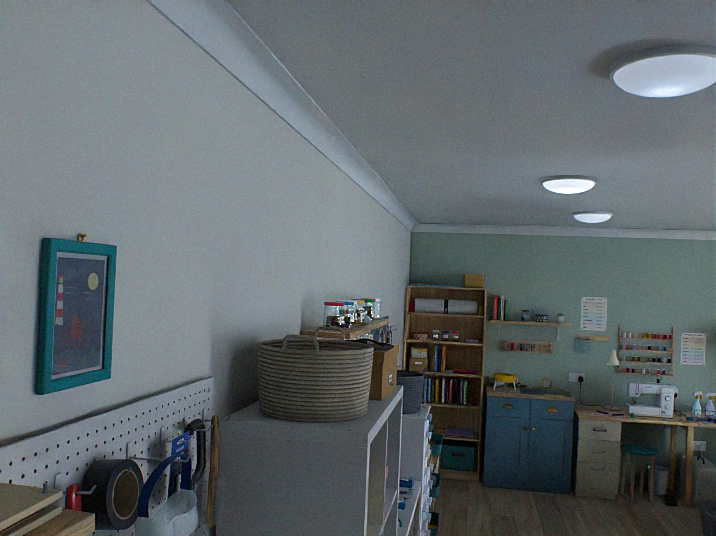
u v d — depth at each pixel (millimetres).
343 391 1606
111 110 1089
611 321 5820
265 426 1548
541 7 1326
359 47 1607
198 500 1446
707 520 4461
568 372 5883
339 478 1509
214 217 1544
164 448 1275
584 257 5882
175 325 1361
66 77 963
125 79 1128
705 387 5645
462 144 2664
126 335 1167
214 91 1512
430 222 6035
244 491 1554
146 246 1227
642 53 1524
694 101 1912
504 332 6007
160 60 1249
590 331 5854
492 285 6040
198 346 1480
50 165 937
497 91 1920
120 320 1145
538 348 5864
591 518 4853
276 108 1950
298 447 1530
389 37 1532
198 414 1432
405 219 5489
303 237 2349
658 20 1355
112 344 1121
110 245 1076
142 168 1200
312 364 1580
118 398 1146
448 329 6072
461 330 6048
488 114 2182
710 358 5643
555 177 3283
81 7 990
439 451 4108
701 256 5681
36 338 920
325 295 2731
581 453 5322
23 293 890
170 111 1300
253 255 1827
